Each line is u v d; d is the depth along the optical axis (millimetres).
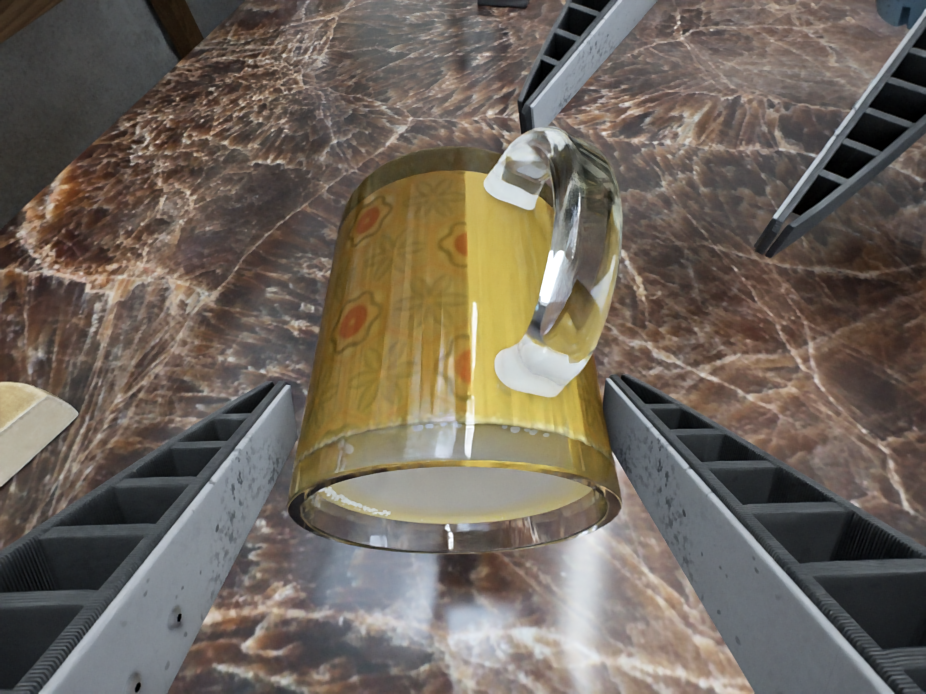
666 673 221
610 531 255
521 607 239
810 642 51
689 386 296
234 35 571
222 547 76
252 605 247
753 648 60
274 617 243
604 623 233
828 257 342
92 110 1132
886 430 274
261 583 252
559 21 159
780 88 449
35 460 297
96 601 51
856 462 266
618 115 443
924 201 364
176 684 231
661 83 465
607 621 233
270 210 405
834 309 319
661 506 85
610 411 111
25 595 52
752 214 368
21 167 1014
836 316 316
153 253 386
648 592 239
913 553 58
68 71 1066
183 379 322
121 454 296
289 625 241
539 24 539
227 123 476
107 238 399
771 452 271
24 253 396
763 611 58
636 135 426
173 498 73
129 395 318
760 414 284
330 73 513
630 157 411
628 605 236
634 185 393
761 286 332
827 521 66
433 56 518
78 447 300
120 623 52
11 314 362
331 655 233
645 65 483
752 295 329
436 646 232
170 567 62
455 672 226
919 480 259
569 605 238
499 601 241
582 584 243
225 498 77
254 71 525
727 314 322
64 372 331
